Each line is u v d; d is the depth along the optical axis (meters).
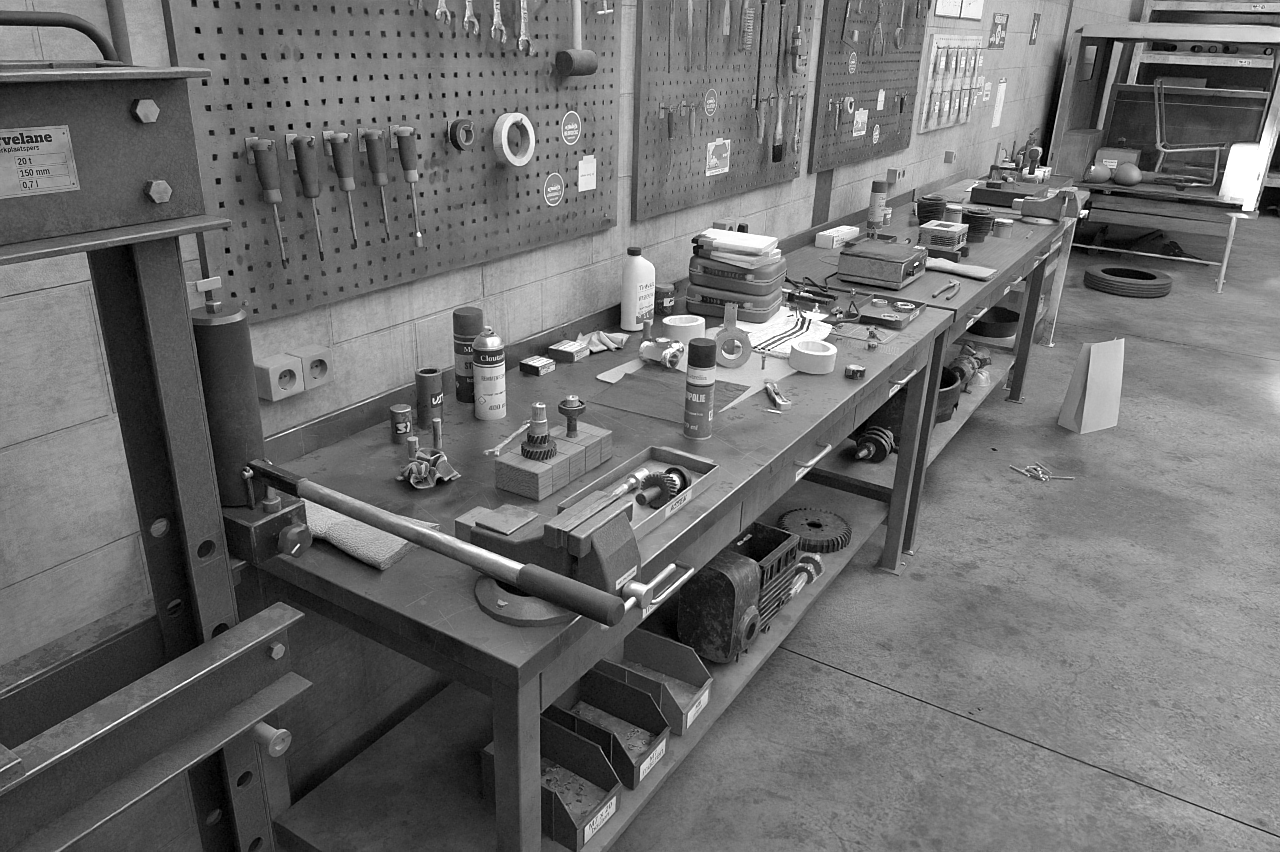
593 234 2.506
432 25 1.839
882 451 3.417
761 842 2.096
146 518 1.164
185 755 1.139
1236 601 3.076
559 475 1.677
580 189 2.376
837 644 2.785
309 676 1.988
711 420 1.915
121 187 0.943
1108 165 7.669
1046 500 3.707
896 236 3.799
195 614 1.252
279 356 1.721
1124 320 6.164
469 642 1.264
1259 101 8.651
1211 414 4.638
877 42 3.908
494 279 2.203
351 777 1.937
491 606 1.317
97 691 1.171
